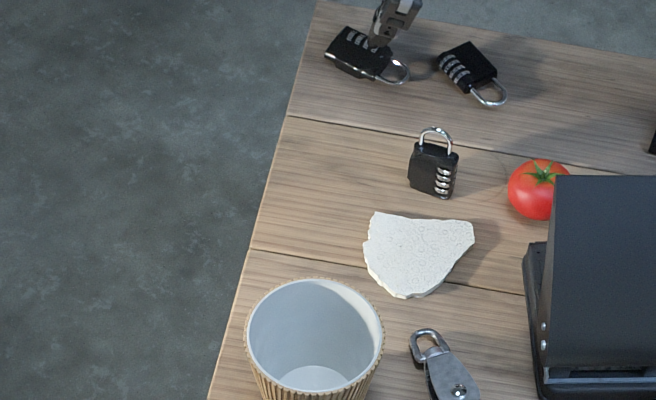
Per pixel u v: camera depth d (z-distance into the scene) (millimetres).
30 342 1861
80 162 2037
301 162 1124
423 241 1084
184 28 2207
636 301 956
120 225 1983
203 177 2047
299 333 978
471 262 1089
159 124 2093
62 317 1888
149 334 1889
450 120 1167
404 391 1017
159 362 1867
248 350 894
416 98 1177
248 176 2058
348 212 1102
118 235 1973
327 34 1206
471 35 1225
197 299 1929
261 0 2260
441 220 1108
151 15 2214
